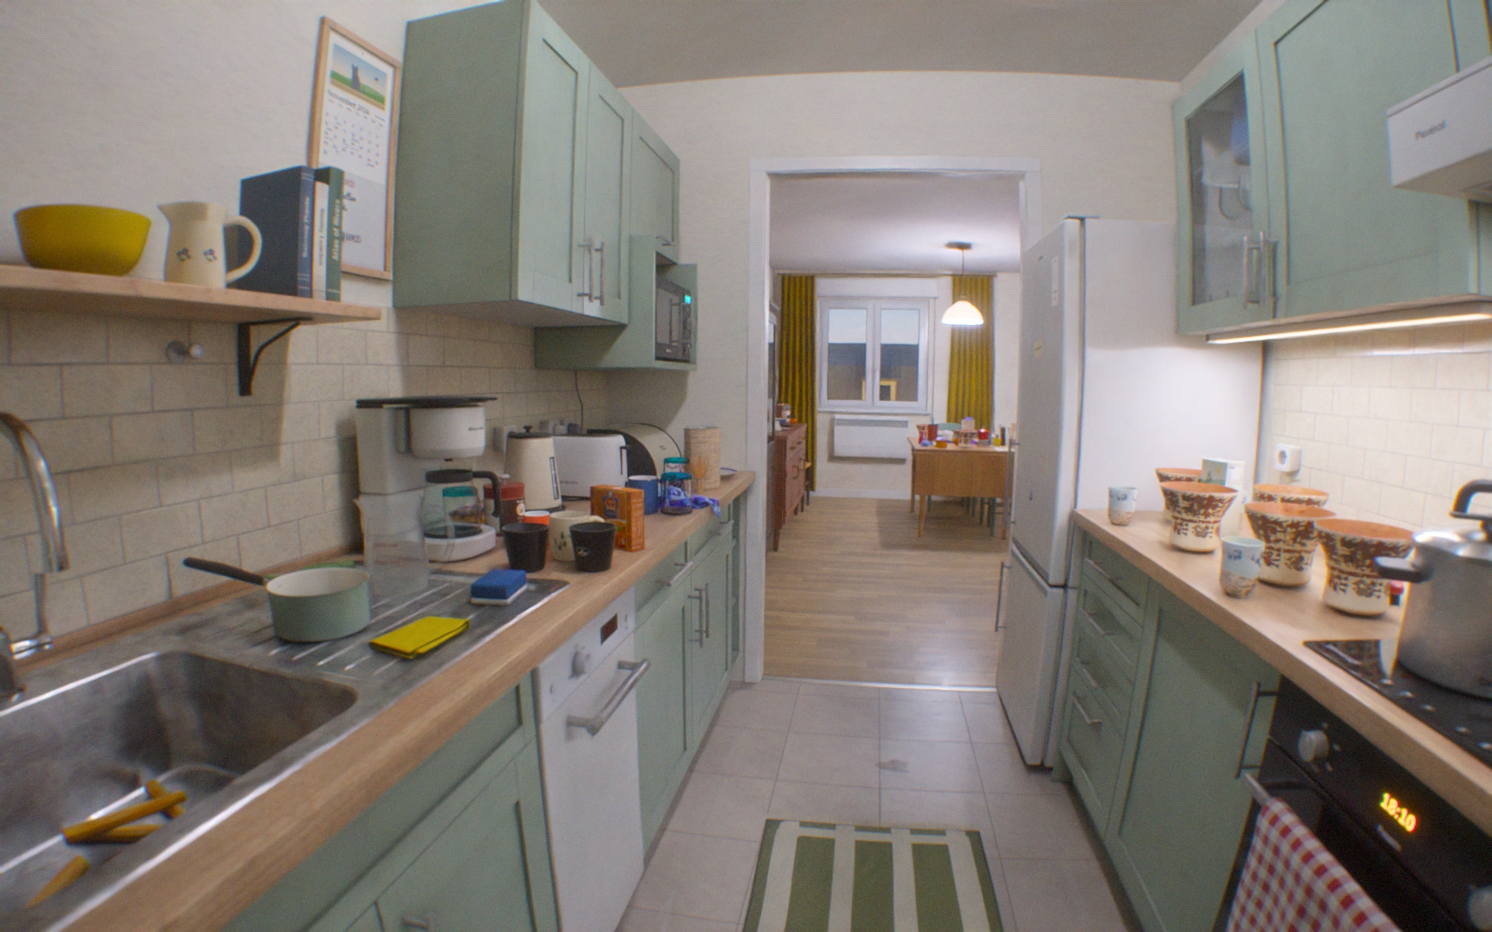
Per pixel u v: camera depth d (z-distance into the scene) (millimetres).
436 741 681
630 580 1308
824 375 7605
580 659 1115
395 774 609
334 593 868
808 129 2561
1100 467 1934
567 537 1322
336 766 566
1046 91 2378
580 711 1156
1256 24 1675
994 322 7157
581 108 1640
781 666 3038
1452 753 511
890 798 1996
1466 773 474
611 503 1443
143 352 853
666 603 1699
